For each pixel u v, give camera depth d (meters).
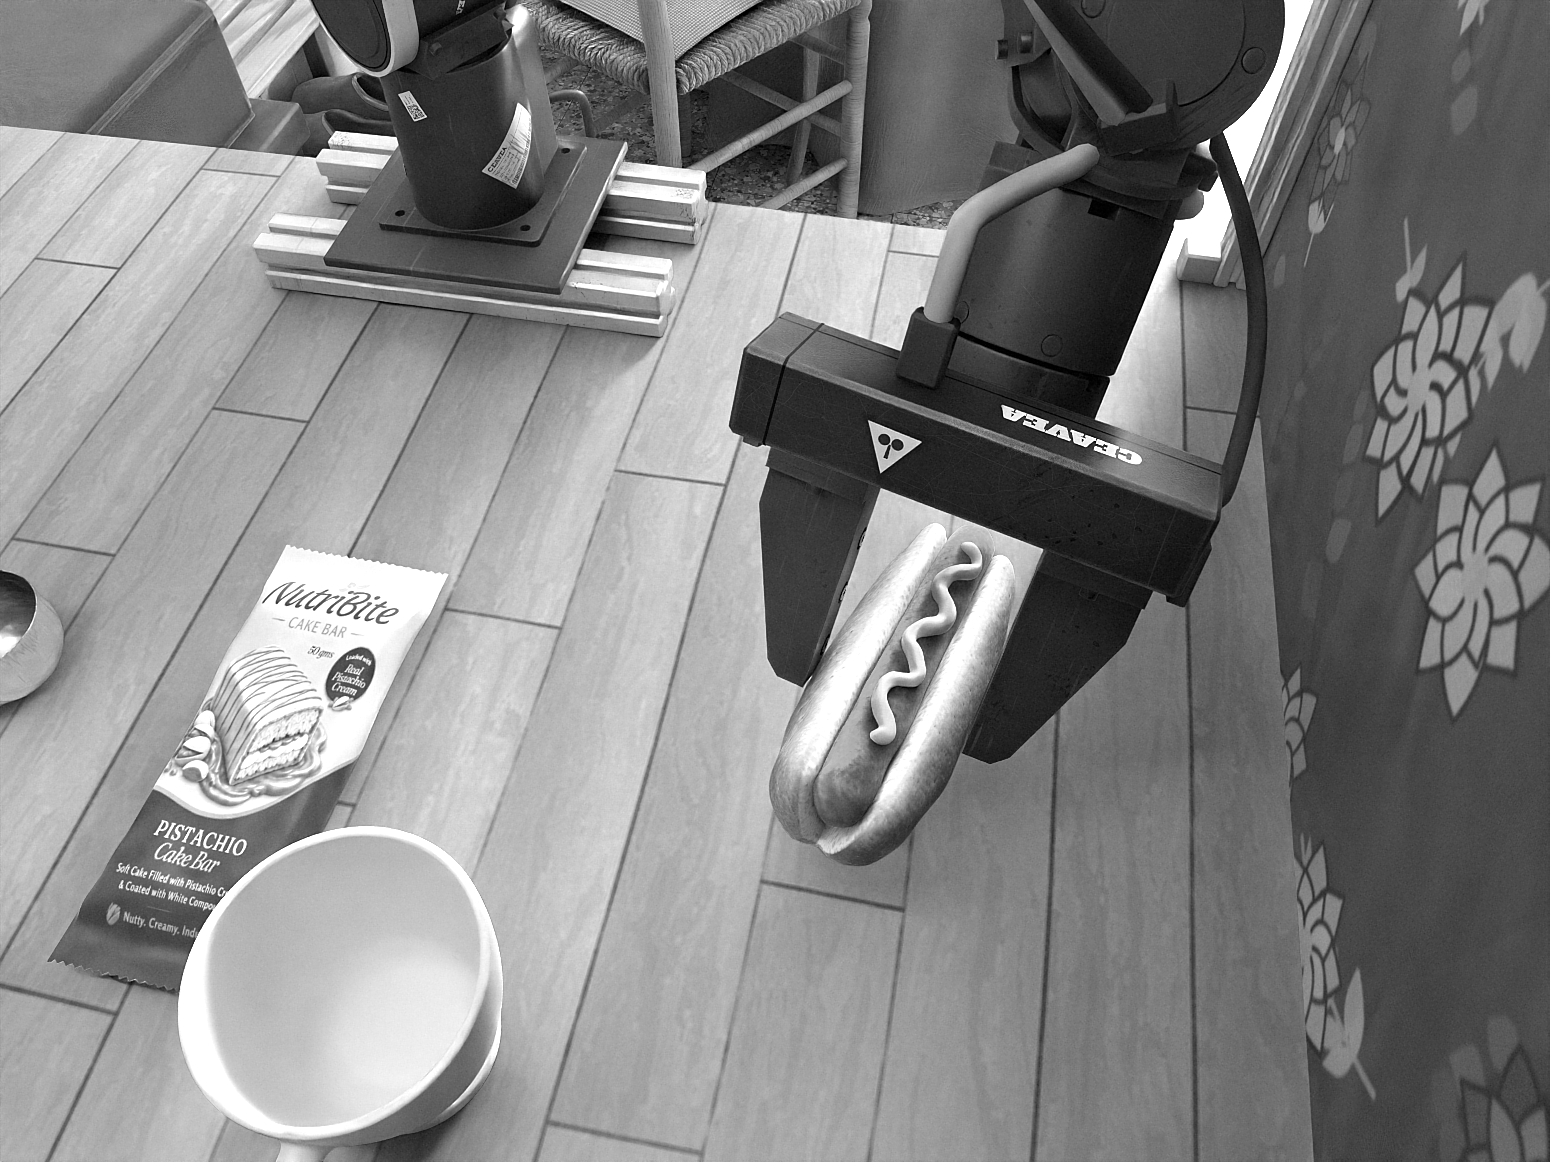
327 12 0.489
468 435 0.548
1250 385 0.344
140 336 0.590
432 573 0.481
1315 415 0.475
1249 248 0.348
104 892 0.392
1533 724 0.279
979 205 0.258
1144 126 0.282
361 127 1.848
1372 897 0.352
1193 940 0.404
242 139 1.243
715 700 0.462
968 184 1.939
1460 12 0.385
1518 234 0.323
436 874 0.354
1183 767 0.445
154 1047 0.382
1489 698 0.302
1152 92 0.281
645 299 0.566
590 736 0.453
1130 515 0.267
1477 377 0.336
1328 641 0.423
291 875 0.347
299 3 1.506
